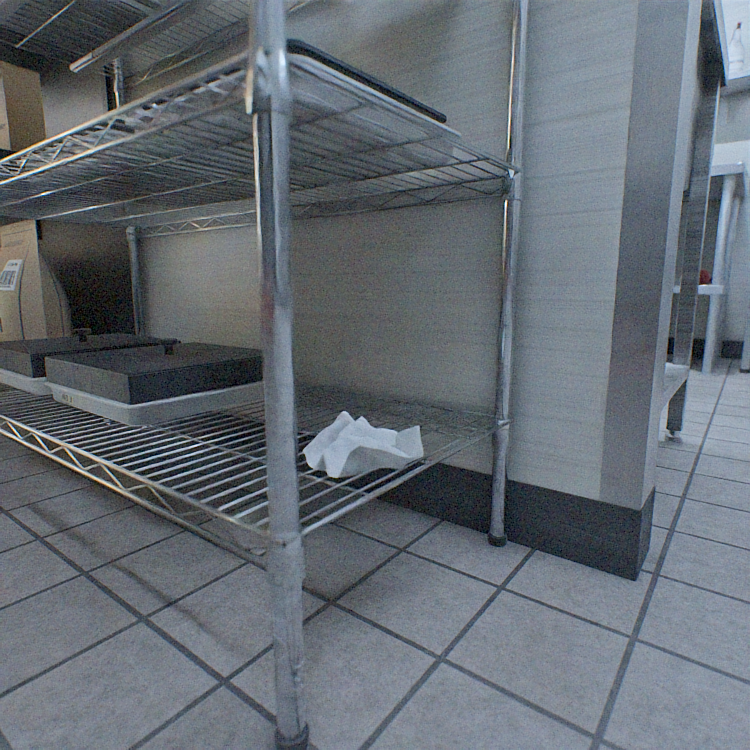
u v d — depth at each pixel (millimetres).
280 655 406
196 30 1067
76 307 1607
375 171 681
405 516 860
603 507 683
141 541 775
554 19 641
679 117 581
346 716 460
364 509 887
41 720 456
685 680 502
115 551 746
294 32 904
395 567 704
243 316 1102
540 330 706
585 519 700
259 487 984
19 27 1003
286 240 353
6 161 609
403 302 841
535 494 740
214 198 879
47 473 1057
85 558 727
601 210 638
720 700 478
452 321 789
